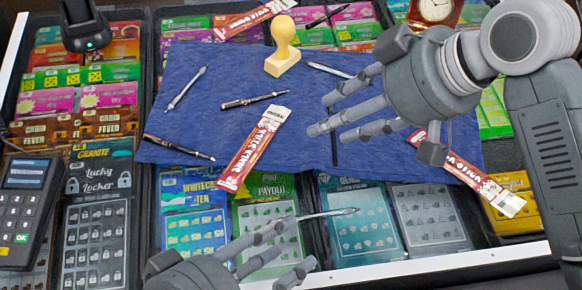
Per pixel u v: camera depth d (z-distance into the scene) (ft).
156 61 3.395
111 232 2.508
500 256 2.329
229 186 2.495
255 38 3.512
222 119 2.816
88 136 2.888
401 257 2.495
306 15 3.690
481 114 3.117
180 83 2.993
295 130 2.775
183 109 2.858
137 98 3.134
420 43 1.669
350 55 3.198
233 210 2.606
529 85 1.462
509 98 1.522
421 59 1.643
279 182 2.709
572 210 1.447
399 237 2.582
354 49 3.427
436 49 1.684
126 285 2.362
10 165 2.418
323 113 2.837
